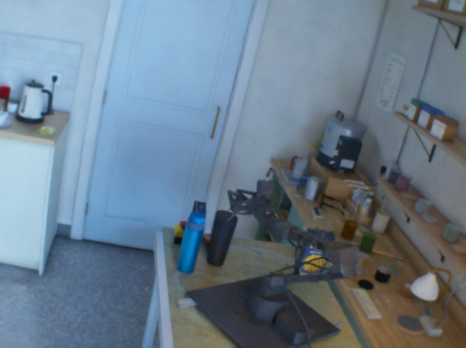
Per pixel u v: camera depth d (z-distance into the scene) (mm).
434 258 2457
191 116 3553
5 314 2756
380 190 3155
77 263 3469
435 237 2144
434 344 1934
